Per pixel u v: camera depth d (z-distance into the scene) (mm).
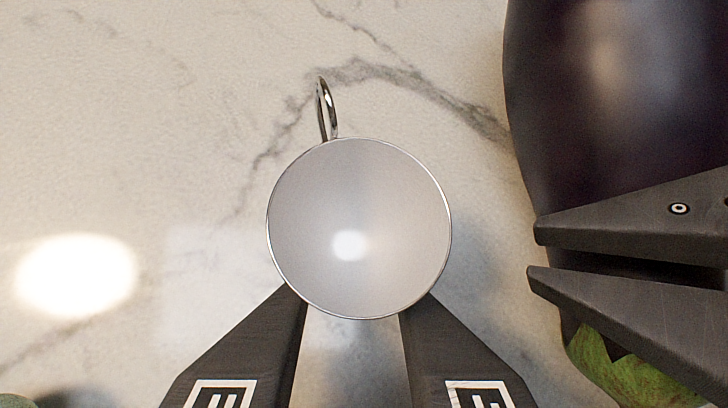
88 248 166
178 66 210
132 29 214
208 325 163
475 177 217
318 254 157
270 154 200
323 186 145
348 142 123
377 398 164
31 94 189
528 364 181
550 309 194
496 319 187
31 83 191
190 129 197
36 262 161
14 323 151
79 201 173
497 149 228
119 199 177
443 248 116
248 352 101
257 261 177
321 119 141
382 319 177
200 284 169
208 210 182
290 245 133
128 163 184
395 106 226
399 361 171
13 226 164
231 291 170
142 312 160
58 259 162
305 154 116
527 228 210
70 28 207
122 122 192
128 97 197
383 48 243
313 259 152
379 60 238
